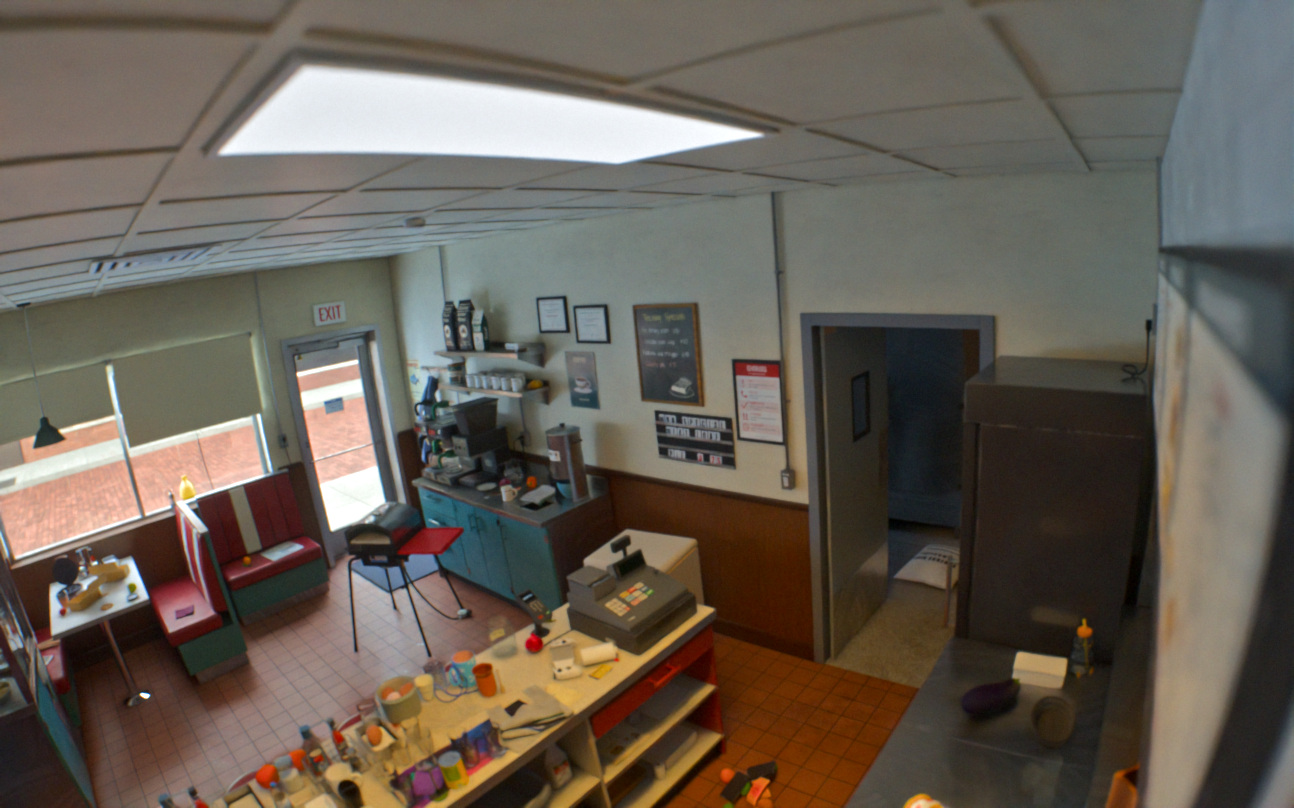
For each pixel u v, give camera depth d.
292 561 4.472
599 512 4.421
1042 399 2.163
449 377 4.947
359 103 0.872
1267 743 0.253
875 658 3.858
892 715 3.313
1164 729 0.479
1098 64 0.974
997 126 1.599
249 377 4.509
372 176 1.564
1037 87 1.164
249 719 3.102
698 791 2.840
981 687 2.028
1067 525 2.202
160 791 2.356
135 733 2.741
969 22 0.788
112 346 3.532
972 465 2.355
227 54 0.577
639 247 3.888
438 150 1.337
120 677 3.246
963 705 1.994
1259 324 0.304
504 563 4.416
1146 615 2.004
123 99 0.584
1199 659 0.381
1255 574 0.264
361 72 0.737
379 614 4.485
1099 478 2.107
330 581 4.994
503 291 4.702
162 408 3.877
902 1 0.736
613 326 4.148
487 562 4.553
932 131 1.686
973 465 2.353
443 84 0.868
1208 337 0.538
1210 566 0.405
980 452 2.328
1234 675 0.268
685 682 3.035
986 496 2.350
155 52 0.500
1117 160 2.165
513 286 4.624
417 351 5.619
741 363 3.661
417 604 4.662
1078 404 2.097
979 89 1.201
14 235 1.035
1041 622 2.328
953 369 5.001
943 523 5.368
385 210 2.313
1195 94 0.866
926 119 1.519
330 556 5.246
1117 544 2.113
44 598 3.027
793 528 3.741
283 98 0.757
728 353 3.708
